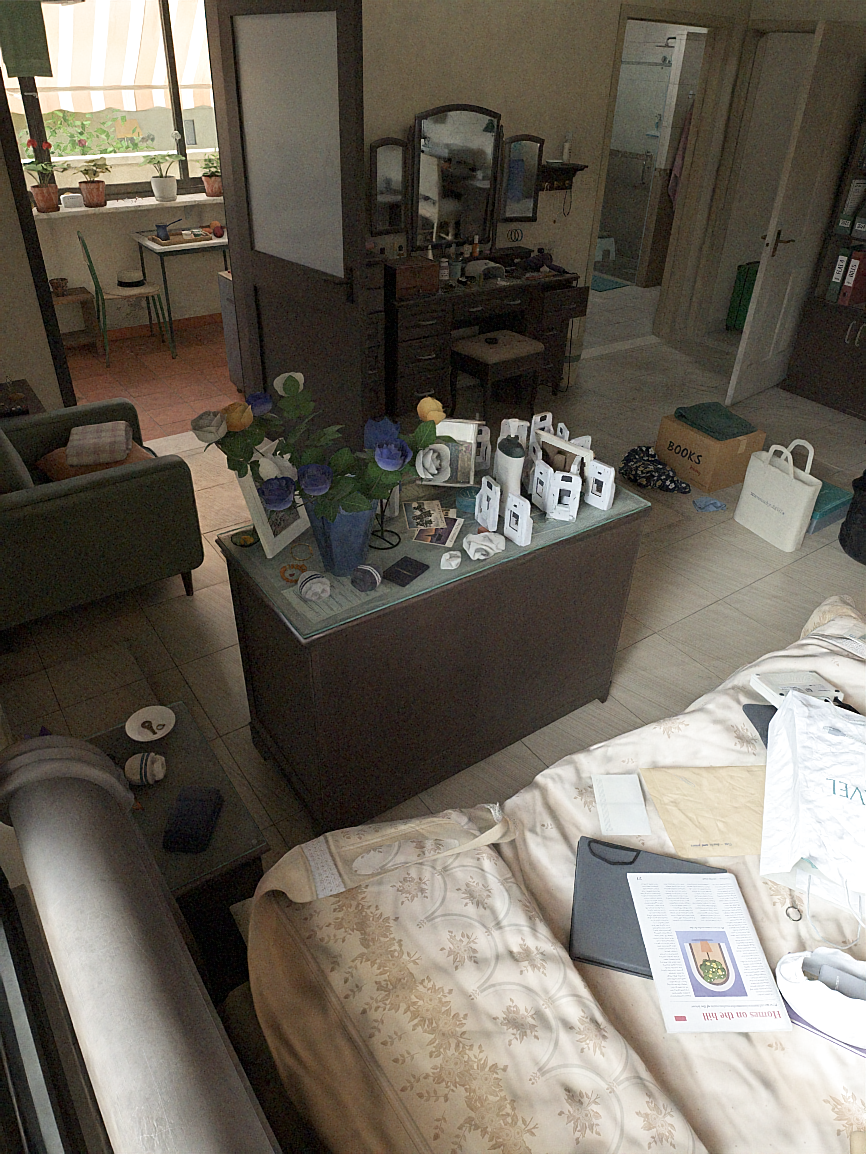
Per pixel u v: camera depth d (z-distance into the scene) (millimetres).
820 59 3776
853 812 1471
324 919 1238
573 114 4451
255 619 1961
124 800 1014
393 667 1863
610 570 2214
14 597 2560
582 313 4493
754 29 4834
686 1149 1017
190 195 5393
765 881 1493
